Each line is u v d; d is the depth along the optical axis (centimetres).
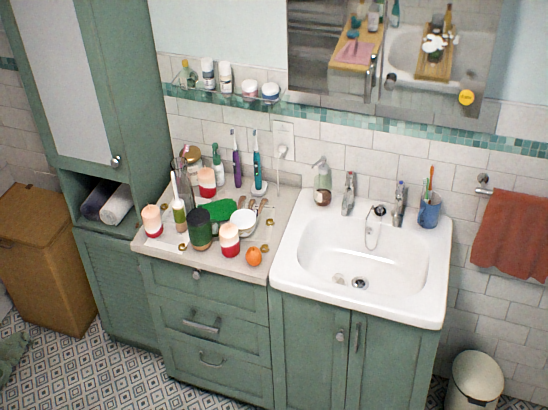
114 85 178.2
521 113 166.8
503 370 231.2
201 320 210.9
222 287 194.8
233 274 183.8
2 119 252.6
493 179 182.6
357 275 197.4
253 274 181.6
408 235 193.0
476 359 218.7
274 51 185.1
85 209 221.9
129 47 183.4
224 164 218.8
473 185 186.5
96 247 226.0
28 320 278.5
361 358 188.8
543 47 154.8
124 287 235.5
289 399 220.6
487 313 216.5
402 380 189.1
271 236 193.8
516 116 167.8
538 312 207.4
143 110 198.2
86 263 234.7
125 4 177.5
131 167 195.9
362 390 200.2
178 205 190.4
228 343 213.3
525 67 159.6
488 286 208.7
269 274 180.0
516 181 180.1
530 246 182.3
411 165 190.5
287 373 210.8
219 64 184.9
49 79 182.2
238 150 214.2
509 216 179.5
